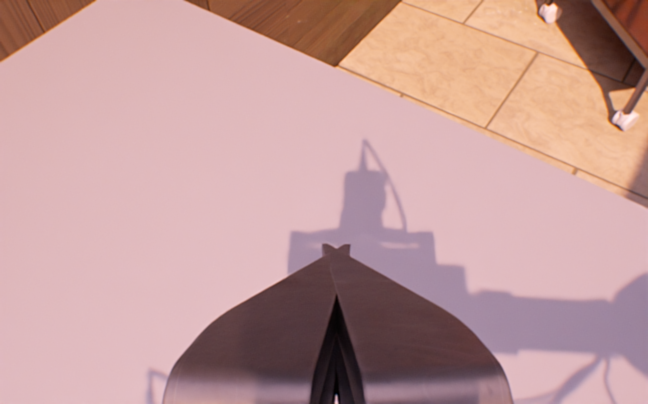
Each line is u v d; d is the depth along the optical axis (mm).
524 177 601
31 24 897
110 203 594
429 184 599
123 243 563
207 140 645
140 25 778
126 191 603
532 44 1974
